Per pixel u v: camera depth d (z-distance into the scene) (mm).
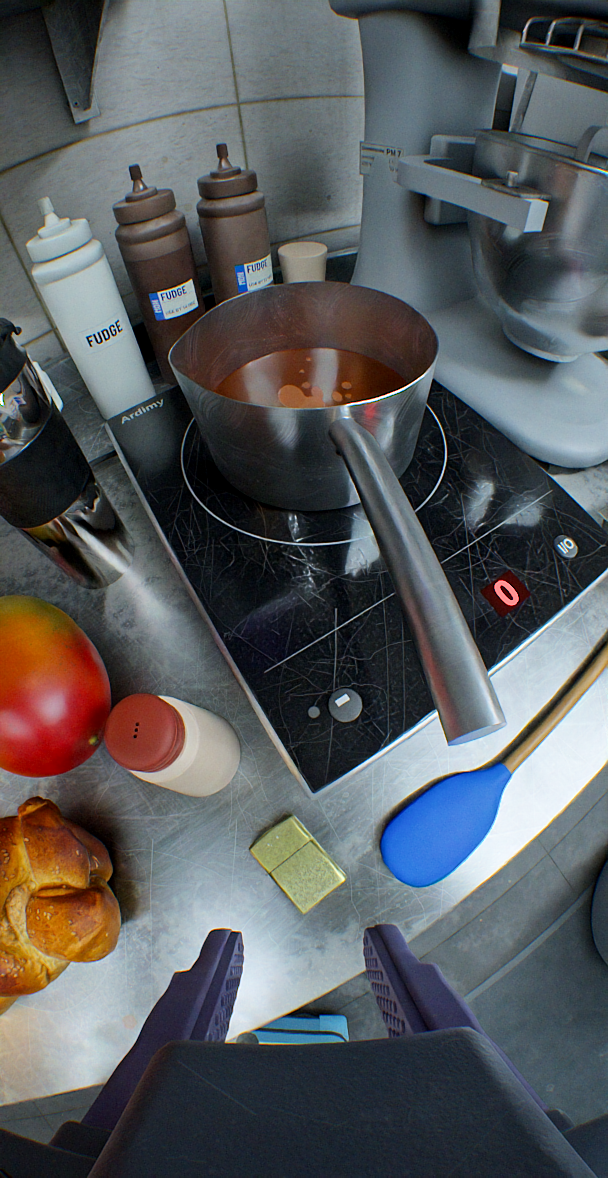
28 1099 158
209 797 269
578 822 946
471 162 265
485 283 301
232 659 248
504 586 250
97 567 322
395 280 402
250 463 254
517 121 279
